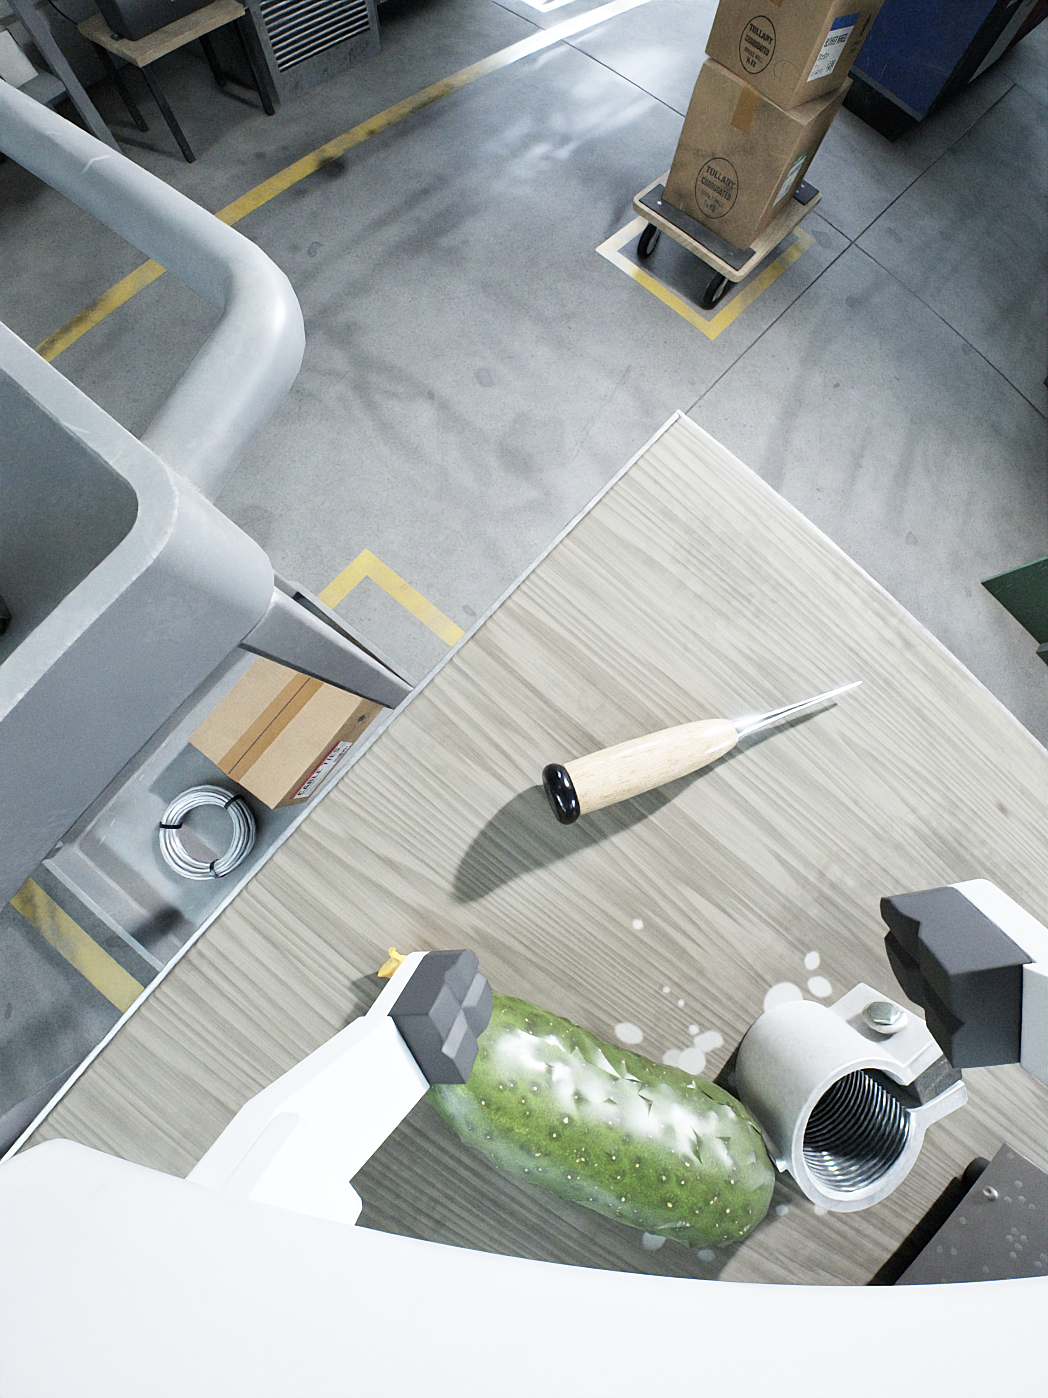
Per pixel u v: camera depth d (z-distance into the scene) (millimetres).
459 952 81
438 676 175
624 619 186
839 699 193
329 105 1154
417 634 977
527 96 1239
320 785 780
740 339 1186
